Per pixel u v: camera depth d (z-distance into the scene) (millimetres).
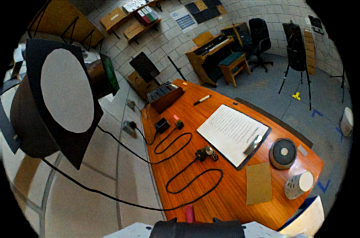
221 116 543
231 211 257
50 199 80
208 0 1483
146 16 1230
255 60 2013
